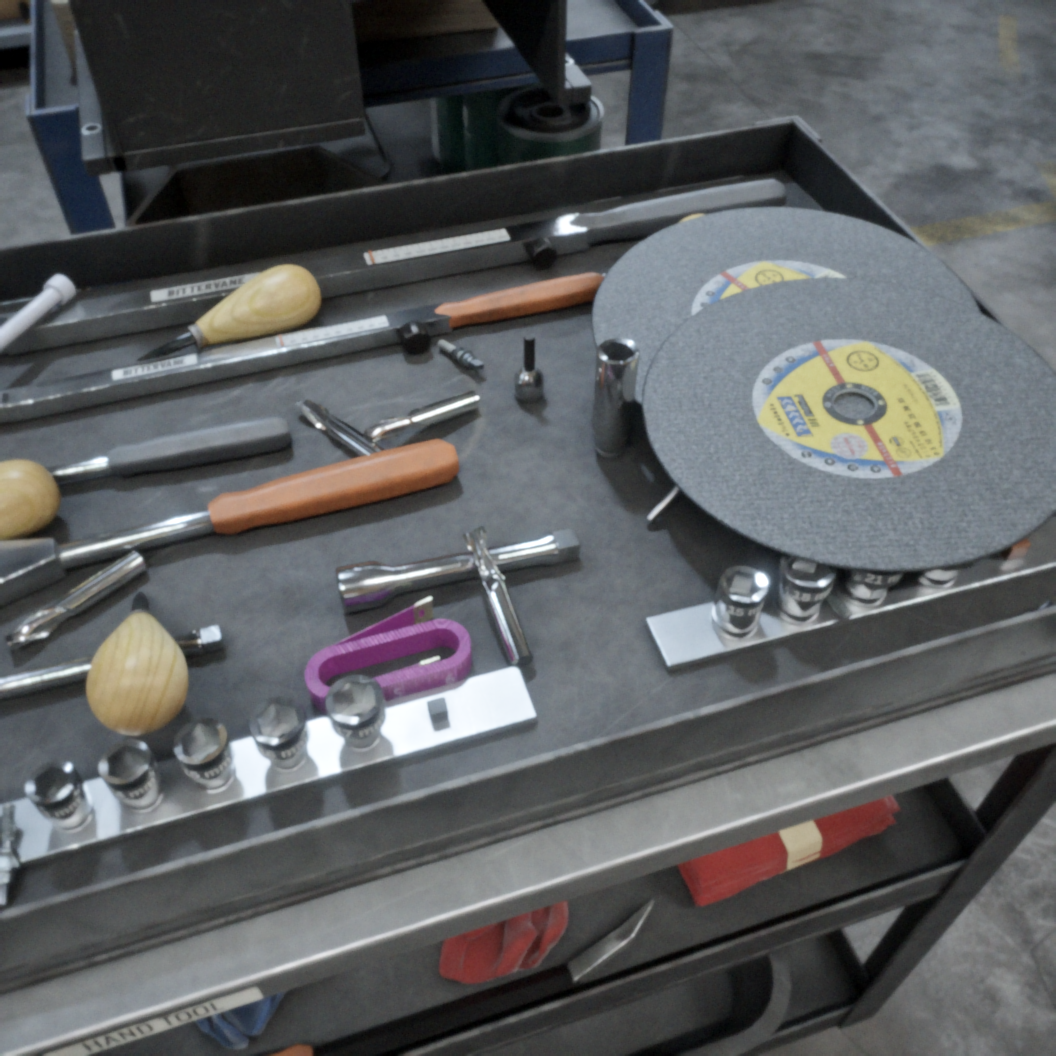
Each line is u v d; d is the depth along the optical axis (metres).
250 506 0.535
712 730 0.442
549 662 0.493
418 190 0.719
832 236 0.656
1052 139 2.547
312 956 0.418
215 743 0.440
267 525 0.552
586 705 0.477
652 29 0.933
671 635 0.497
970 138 2.548
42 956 0.402
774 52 2.873
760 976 0.976
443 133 1.303
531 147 1.014
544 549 0.524
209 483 0.573
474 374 0.637
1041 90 2.725
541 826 0.454
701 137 0.760
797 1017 1.016
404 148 1.502
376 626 0.489
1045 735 0.498
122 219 2.283
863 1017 1.010
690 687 0.484
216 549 0.540
